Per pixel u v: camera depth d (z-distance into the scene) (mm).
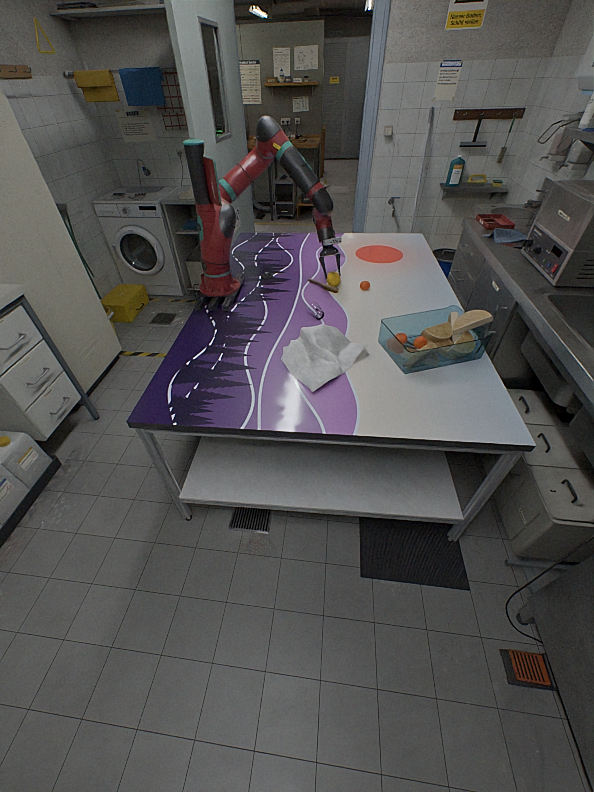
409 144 2698
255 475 1545
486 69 2358
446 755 1053
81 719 1134
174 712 1141
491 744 1067
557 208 1364
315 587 1407
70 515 1671
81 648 1277
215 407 1154
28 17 2151
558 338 1117
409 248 2141
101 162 2889
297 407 1144
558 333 1132
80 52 2560
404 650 1246
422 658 1228
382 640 1270
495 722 1103
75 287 2049
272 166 5028
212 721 1122
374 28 2283
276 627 1309
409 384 1213
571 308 1362
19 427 1723
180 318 3018
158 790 1016
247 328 1511
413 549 1504
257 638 1285
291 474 1544
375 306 1623
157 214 2786
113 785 1026
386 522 1598
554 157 2058
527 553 1367
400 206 3009
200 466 1588
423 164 2710
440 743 1072
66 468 1875
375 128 2646
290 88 4400
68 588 1429
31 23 2173
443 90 2457
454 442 1028
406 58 2369
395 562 1466
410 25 2260
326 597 1379
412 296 1685
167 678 1206
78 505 1709
